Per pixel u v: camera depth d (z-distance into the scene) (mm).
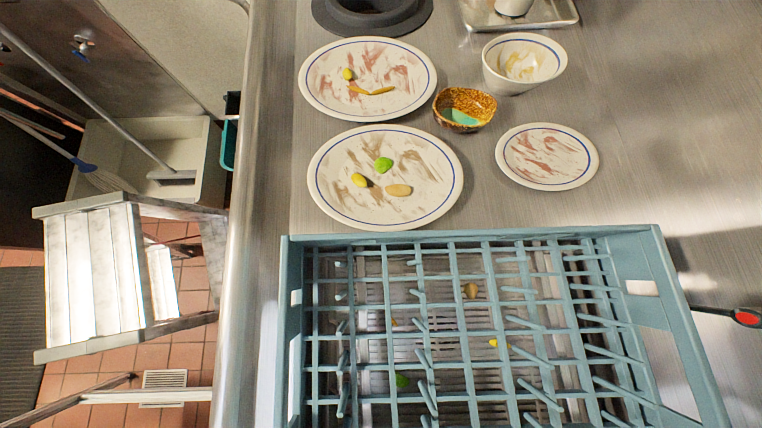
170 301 953
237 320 353
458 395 352
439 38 541
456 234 330
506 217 436
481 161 465
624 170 456
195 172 1257
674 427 317
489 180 455
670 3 387
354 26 542
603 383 336
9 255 1307
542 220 434
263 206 448
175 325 536
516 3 524
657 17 405
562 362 359
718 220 347
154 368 1160
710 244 356
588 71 514
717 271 350
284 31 553
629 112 455
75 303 509
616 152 466
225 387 328
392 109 476
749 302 322
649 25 416
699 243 368
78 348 470
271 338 391
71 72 990
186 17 798
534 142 463
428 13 553
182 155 1411
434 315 529
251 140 427
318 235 331
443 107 479
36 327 1204
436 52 532
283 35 550
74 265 529
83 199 548
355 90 491
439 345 515
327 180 442
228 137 1067
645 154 433
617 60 471
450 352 512
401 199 437
